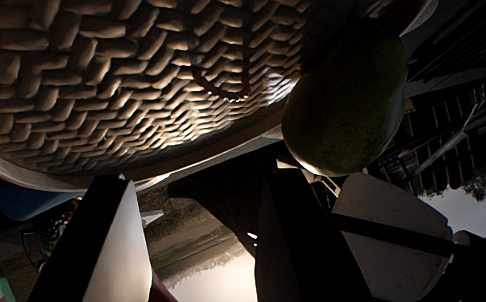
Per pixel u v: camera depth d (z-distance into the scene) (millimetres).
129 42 80
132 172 203
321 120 128
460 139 795
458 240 225
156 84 106
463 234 218
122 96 106
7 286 401
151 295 769
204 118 153
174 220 4404
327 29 105
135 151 166
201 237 9940
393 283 233
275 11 85
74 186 169
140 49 84
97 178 58
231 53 102
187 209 3970
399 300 238
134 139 148
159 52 89
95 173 181
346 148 133
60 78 84
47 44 69
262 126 207
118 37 76
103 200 52
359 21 101
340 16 98
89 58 80
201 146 210
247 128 211
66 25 65
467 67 441
